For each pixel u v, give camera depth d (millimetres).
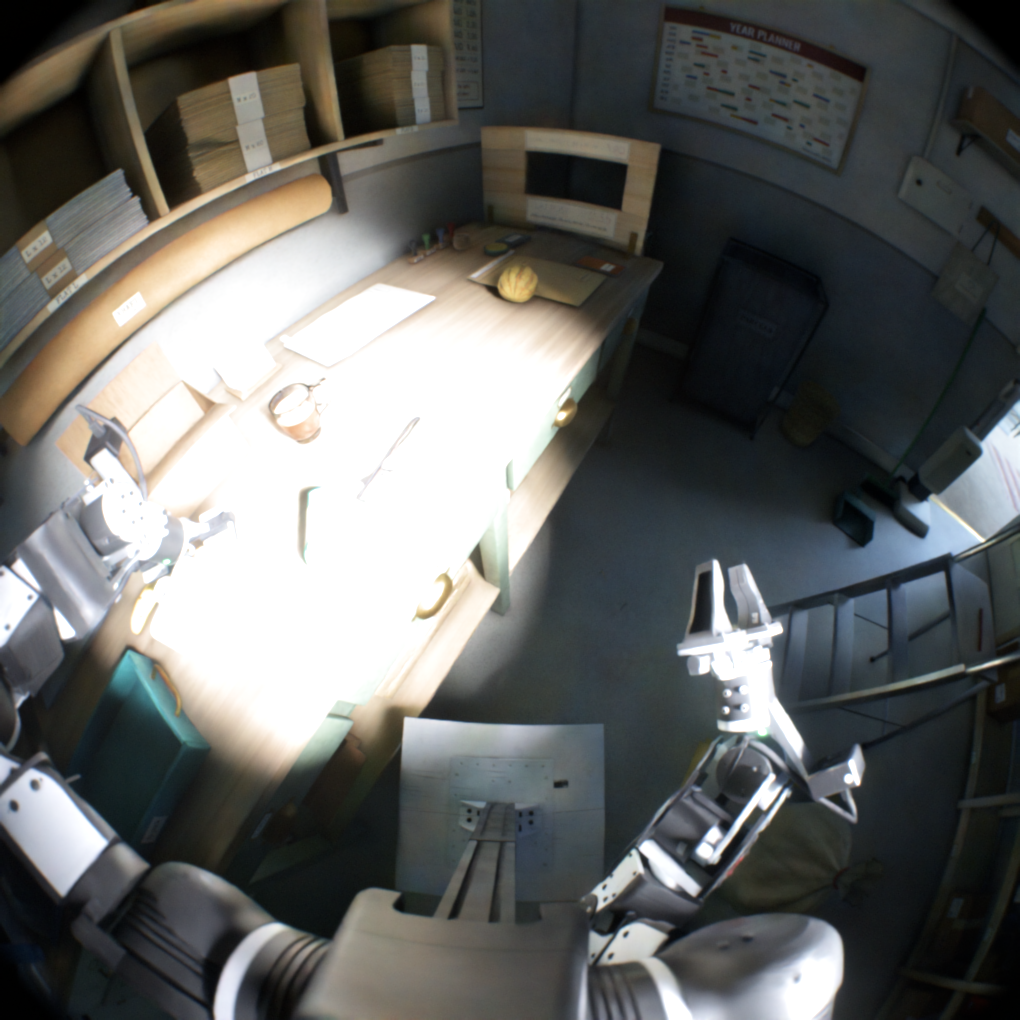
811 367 1732
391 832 982
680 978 87
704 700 1213
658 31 739
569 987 86
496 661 1301
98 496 218
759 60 657
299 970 81
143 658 391
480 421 643
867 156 734
